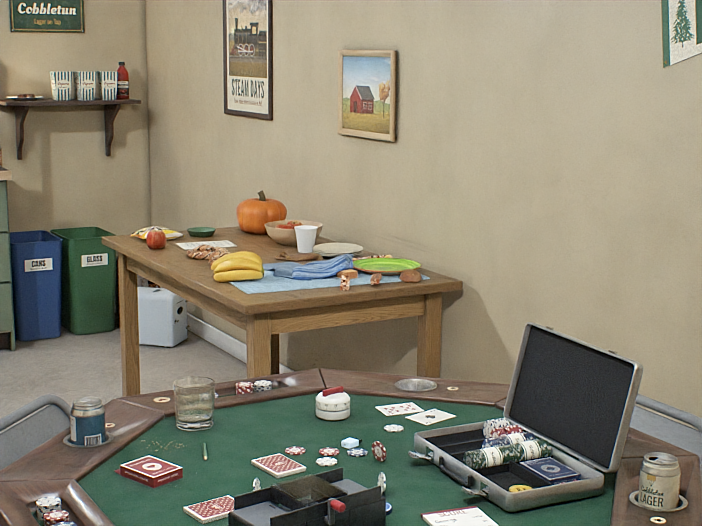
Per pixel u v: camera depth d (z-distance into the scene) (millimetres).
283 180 5012
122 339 4646
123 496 1954
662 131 3020
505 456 2059
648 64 3043
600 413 2028
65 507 1906
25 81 6067
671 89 2980
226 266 3732
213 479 2034
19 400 4911
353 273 3803
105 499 1940
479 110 3716
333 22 4504
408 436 2269
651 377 3136
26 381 5187
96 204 6376
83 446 2162
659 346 3099
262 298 3511
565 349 2143
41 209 6227
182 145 6021
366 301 3708
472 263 3825
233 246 4400
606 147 3212
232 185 5499
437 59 3900
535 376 2209
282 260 4133
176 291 4100
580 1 3253
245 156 5339
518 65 3521
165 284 4193
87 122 6272
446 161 3906
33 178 6176
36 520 1865
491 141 3675
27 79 6071
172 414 2377
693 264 2966
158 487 1995
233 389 2559
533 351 2227
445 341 4008
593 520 1874
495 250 3707
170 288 4151
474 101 3736
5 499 1911
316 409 2371
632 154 3125
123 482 2016
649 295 3115
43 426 2359
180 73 5957
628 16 3092
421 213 4070
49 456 2111
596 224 3276
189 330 6131
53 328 5939
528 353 2240
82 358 5574
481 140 3721
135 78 6365
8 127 6064
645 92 3062
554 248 3448
